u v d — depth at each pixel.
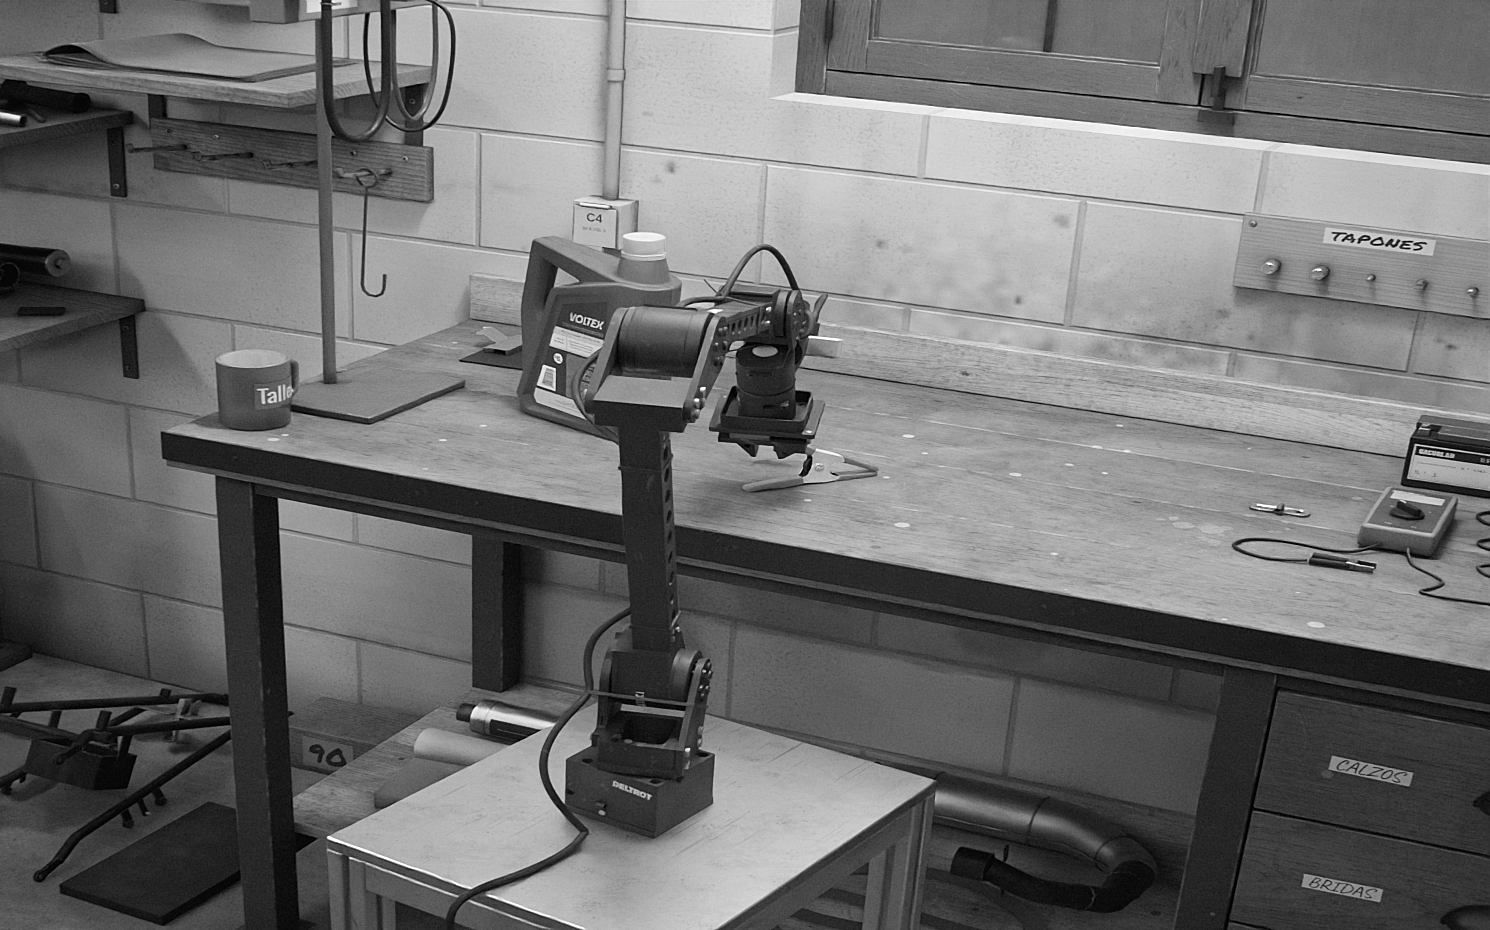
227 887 2.890
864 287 2.729
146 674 3.523
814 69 2.714
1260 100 2.507
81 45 2.717
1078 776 2.893
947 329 2.707
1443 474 2.394
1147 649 2.044
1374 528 2.195
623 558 2.297
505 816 1.917
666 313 1.736
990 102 2.640
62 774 3.035
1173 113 2.556
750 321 2.078
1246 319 2.548
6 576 3.563
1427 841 2.051
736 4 2.643
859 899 2.598
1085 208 2.572
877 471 2.390
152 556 3.409
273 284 3.096
